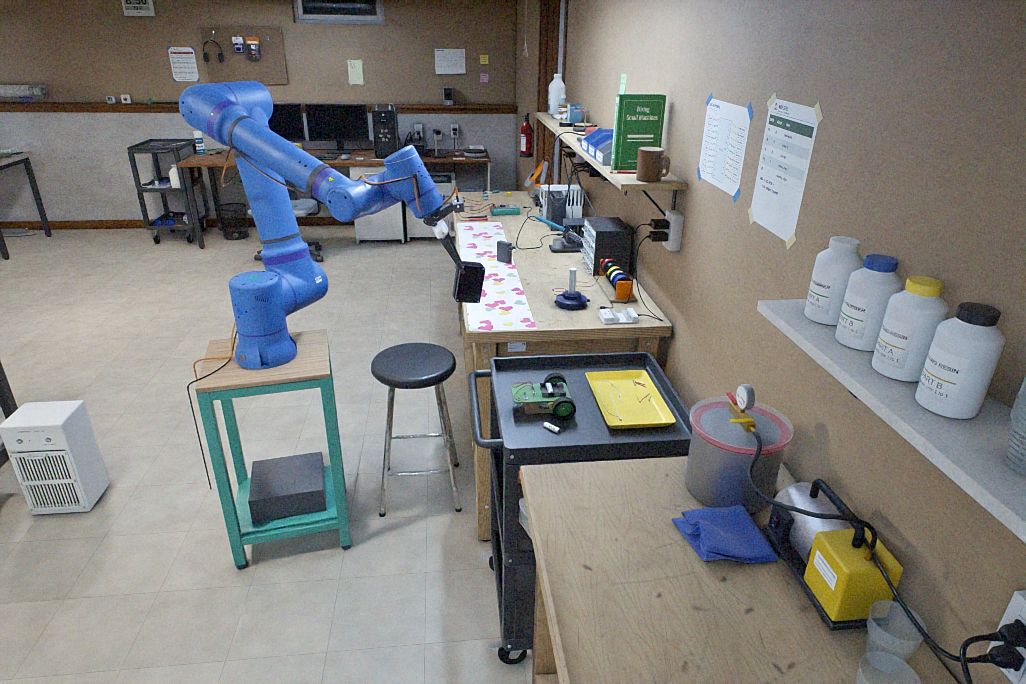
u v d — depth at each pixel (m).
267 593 2.253
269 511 2.351
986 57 0.899
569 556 1.196
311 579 2.313
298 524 2.361
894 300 0.926
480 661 2.024
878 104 1.123
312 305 4.591
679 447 1.664
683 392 2.099
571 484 1.386
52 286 4.844
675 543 1.231
